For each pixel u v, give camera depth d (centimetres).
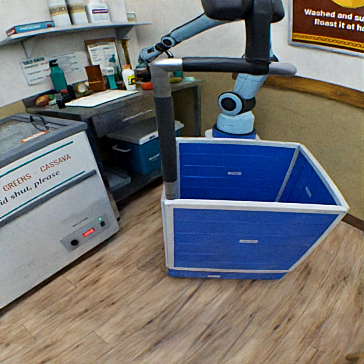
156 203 160.9
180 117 165.6
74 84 123.8
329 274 100.8
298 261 81.6
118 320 103.8
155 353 89.0
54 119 86.9
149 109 110.6
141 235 141.8
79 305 112.1
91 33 105.5
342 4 38.9
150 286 115.7
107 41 112.0
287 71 29.7
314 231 64.6
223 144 91.7
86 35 104.9
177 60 33.3
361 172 95.9
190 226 73.2
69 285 121.8
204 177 109.5
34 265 102.4
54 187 85.8
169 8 91.3
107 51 118.0
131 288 116.3
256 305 98.3
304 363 70.6
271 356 77.7
